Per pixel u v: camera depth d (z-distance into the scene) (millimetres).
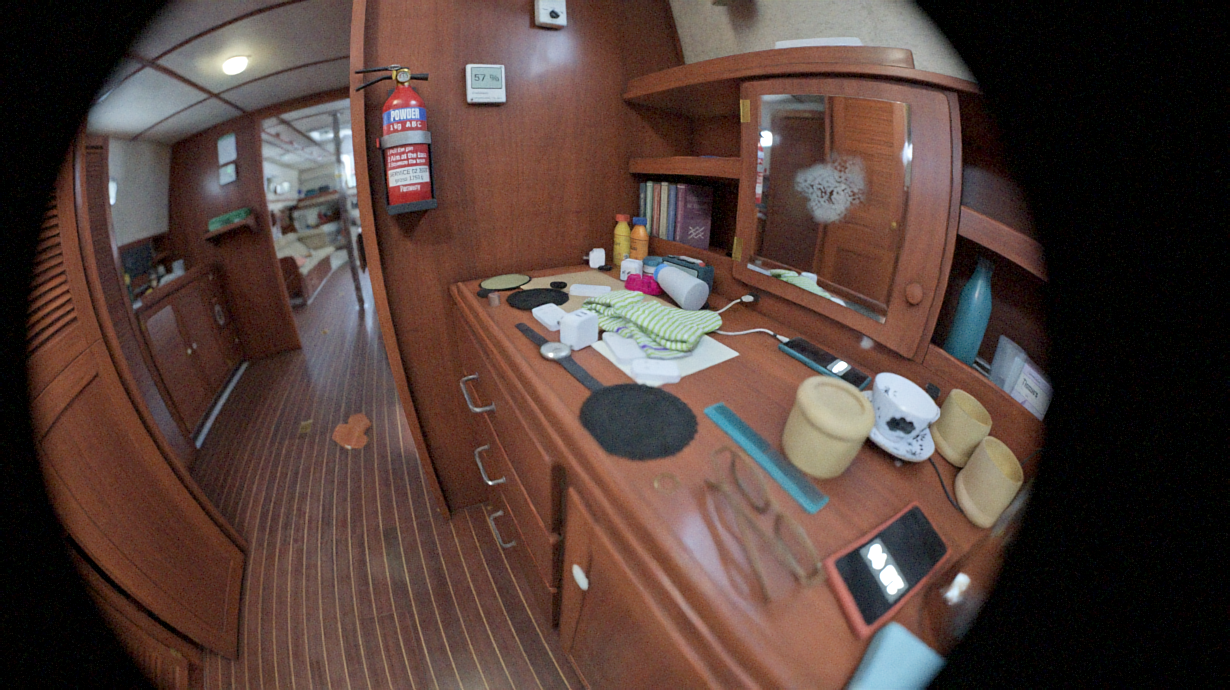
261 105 1367
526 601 795
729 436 285
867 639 85
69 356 207
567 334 451
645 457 272
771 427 289
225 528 727
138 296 1078
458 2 455
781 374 373
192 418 1234
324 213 6079
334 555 875
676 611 160
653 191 793
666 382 375
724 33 498
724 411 317
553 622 591
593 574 295
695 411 324
